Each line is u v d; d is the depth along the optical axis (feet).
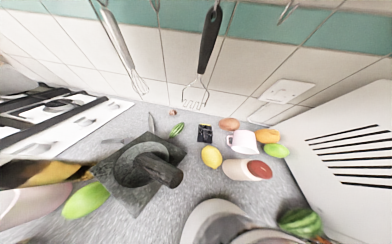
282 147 0.783
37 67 1.295
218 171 0.742
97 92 1.480
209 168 0.753
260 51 0.608
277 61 0.634
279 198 0.646
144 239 0.459
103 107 1.183
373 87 0.527
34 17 0.734
